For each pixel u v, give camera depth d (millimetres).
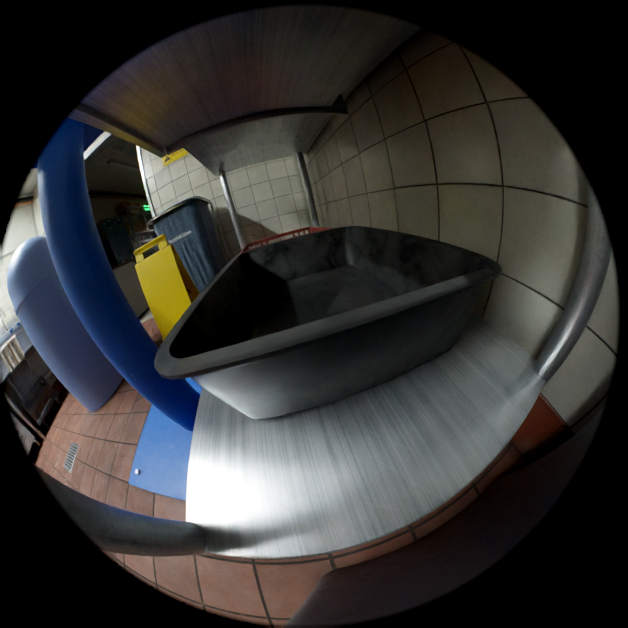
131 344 235
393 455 119
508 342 159
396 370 175
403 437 131
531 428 104
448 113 105
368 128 310
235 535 68
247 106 186
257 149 602
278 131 471
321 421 171
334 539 64
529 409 75
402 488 90
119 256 1789
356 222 662
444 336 162
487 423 99
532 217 86
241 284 400
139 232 2253
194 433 172
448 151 167
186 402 347
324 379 147
